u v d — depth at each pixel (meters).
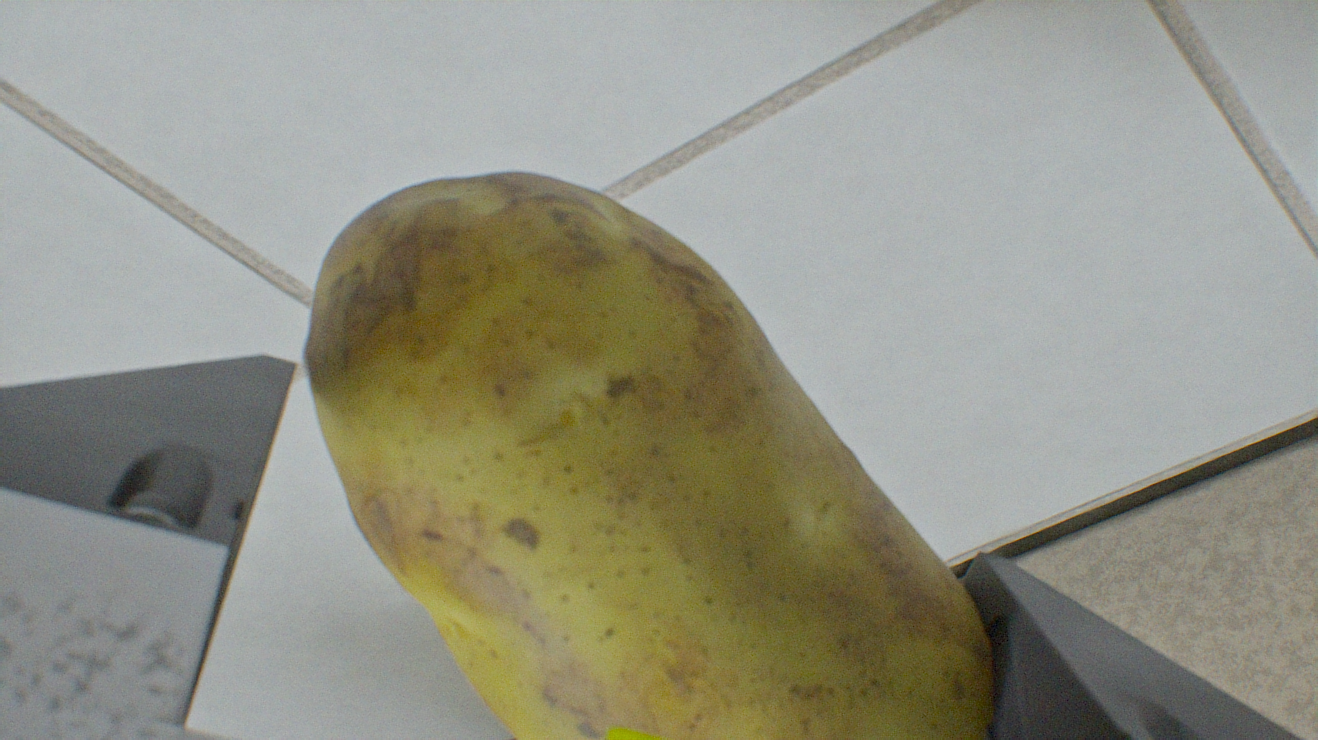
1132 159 0.307
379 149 0.290
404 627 0.415
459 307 0.197
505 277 0.198
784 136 0.296
